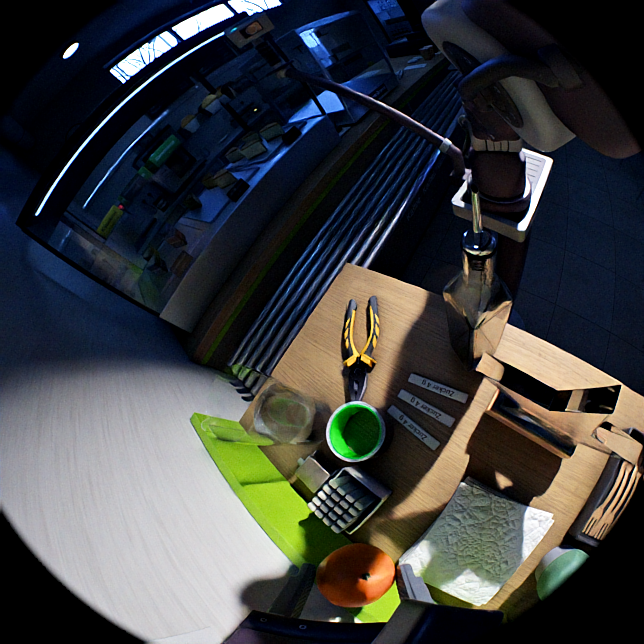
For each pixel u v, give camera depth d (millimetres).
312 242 825
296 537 254
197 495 258
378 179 806
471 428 295
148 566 112
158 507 194
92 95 1235
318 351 495
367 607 150
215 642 60
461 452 287
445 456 297
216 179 832
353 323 475
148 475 230
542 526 144
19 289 262
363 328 466
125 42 1061
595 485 128
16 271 280
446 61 972
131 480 202
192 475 290
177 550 153
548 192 1124
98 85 1211
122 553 106
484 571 152
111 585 65
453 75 959
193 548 169
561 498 160
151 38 1279
